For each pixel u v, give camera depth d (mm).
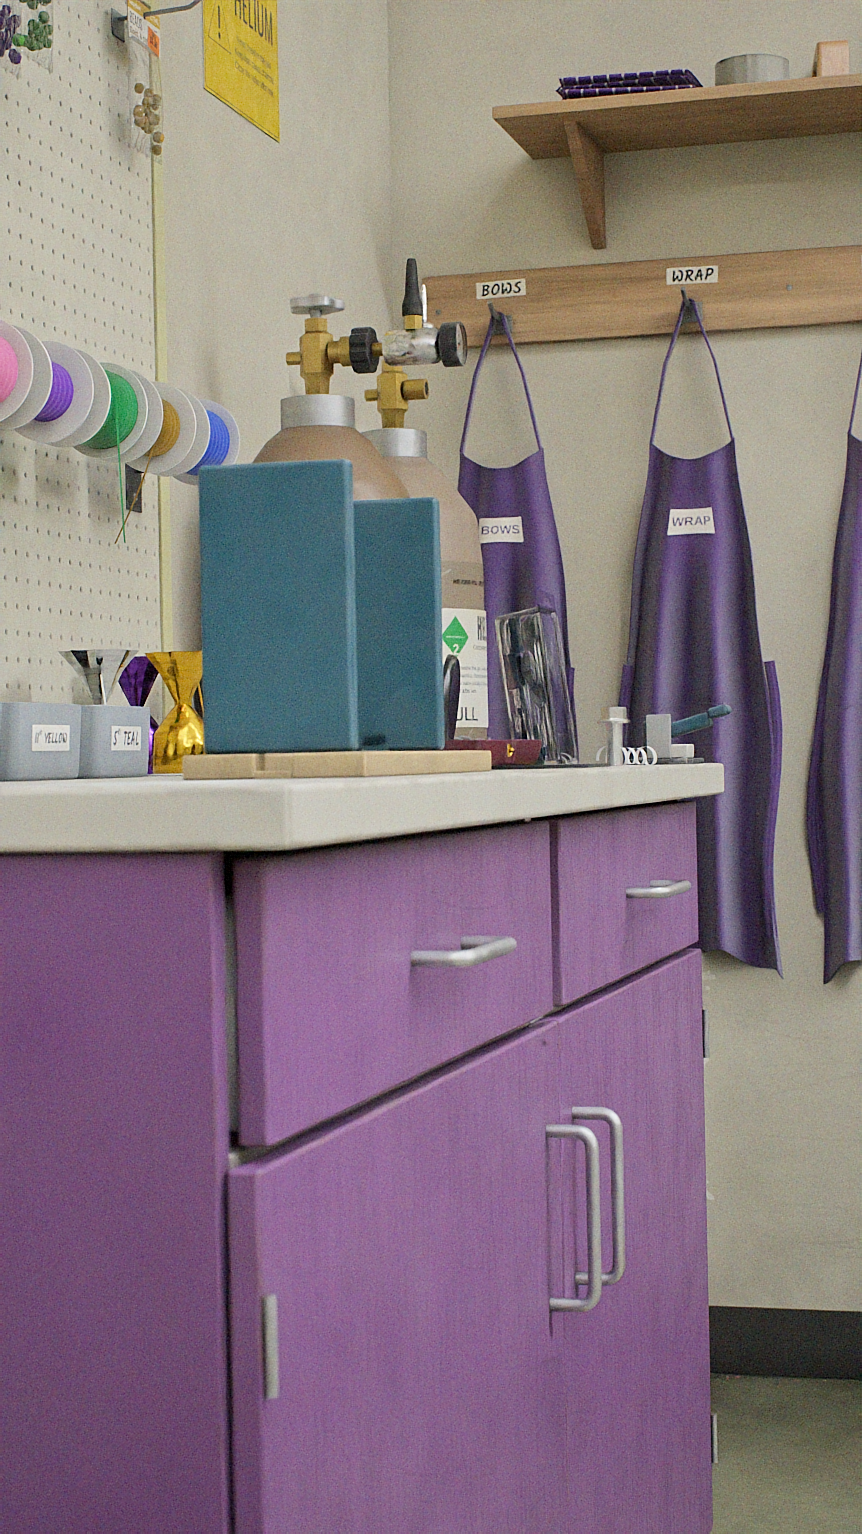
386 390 3205
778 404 3599
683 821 2477
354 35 3581
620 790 2029
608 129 3522
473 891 1655
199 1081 1233
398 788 1394
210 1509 1233
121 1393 1245
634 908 2213
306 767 1544
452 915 1601
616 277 3642
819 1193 3591
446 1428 1562
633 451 3656
